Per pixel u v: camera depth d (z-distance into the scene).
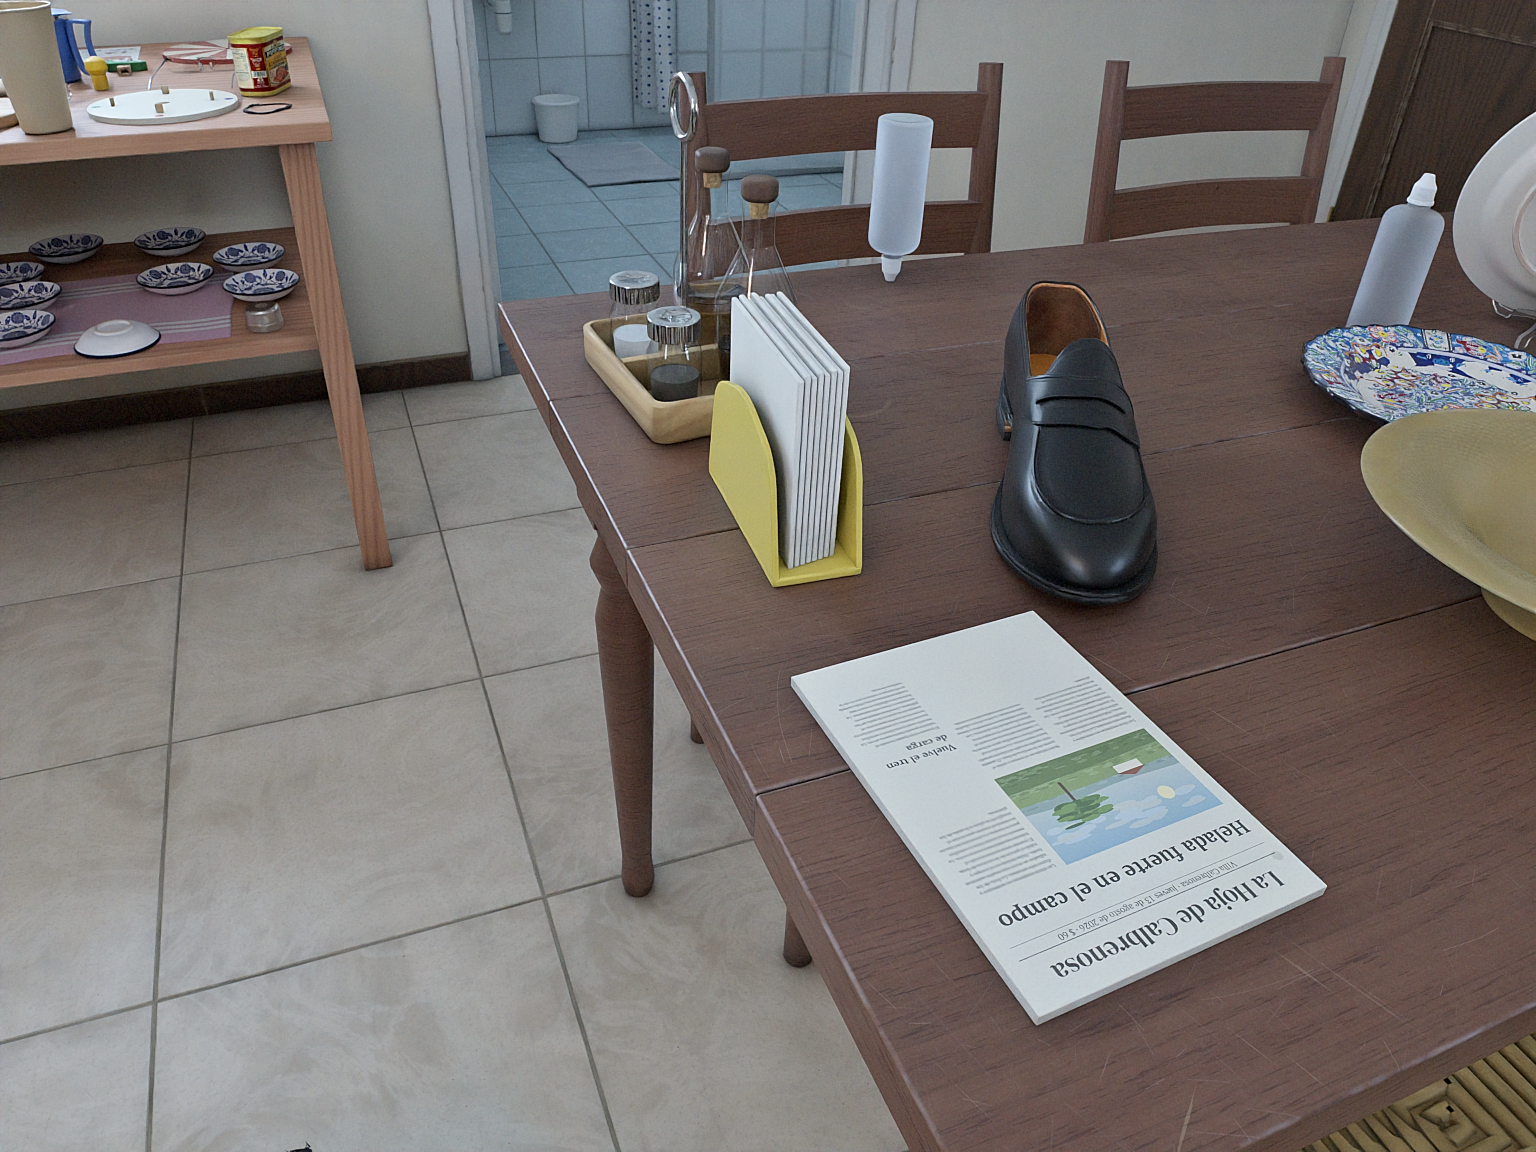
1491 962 0.427
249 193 2.176
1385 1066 0.389
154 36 1.969
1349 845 0.477
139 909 1.311
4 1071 1.131
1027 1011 0.403
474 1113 1.122
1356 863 0.468
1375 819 0.490
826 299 1.003
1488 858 0.472
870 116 1.211
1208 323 0.993
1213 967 0.422
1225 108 1.383
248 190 2.172
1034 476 0.629
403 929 1.306
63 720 1.576
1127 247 1.169
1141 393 0.860
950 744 0.513
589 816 1.467
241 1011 1.205
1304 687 0.566
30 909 1.302
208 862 1.375
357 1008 1.215
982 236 1.307
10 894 1.319
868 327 0.951
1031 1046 0.392
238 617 1.794
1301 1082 0.383
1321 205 3.127
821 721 0.526
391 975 1.253
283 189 2.196
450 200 2.332
